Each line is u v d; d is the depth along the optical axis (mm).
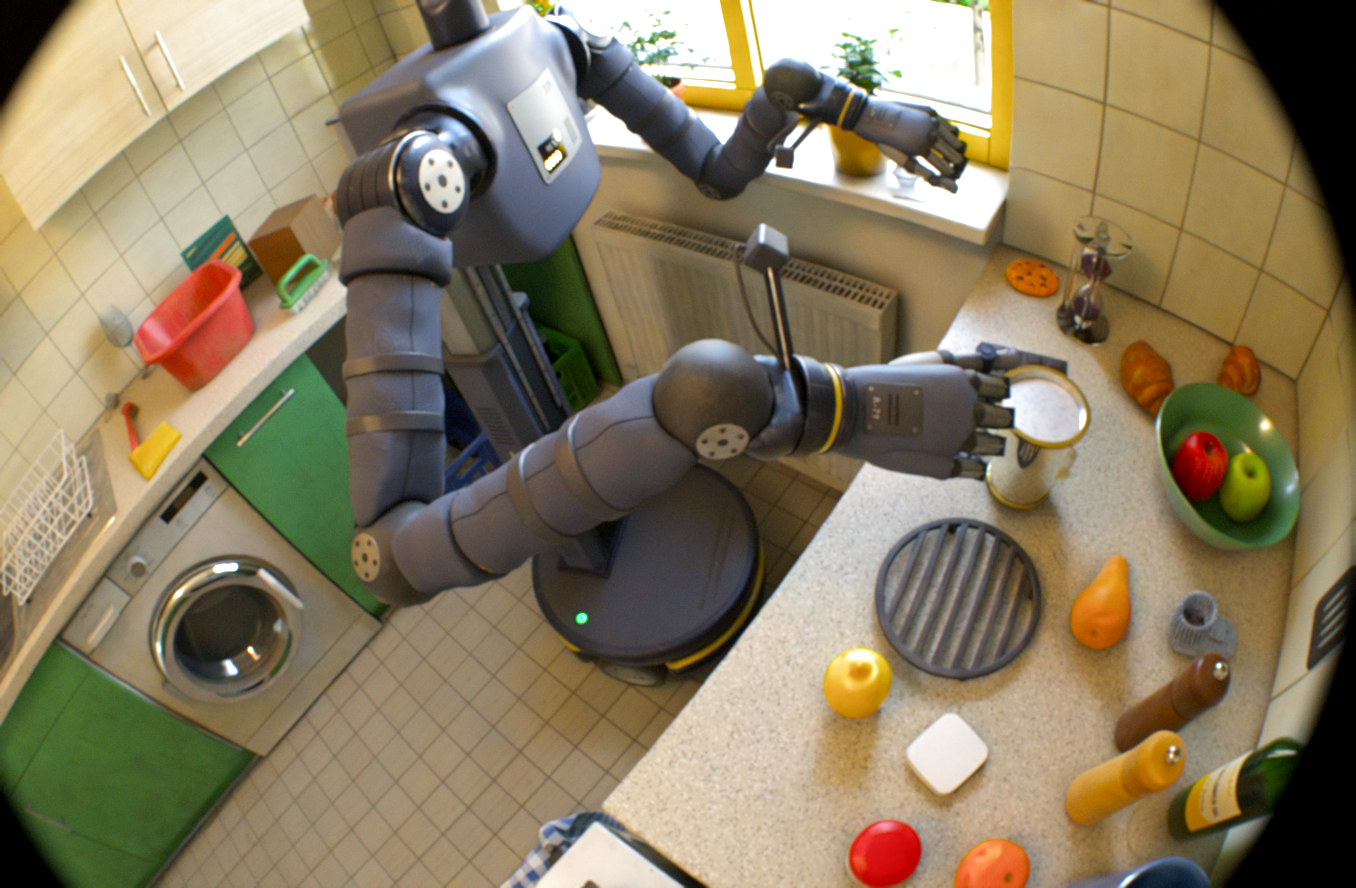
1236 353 622
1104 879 319
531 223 710
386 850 1366
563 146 728
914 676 568
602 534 1434
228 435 1195
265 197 1523
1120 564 535
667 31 1030
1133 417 669
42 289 1072
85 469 1156
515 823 1376
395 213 513
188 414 1176
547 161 705
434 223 542
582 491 416
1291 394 598
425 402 534
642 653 1330
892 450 414
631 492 418
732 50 1092
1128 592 505
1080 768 455
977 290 869
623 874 516
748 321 1384
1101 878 329
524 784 1438
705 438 382
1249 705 408
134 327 1351
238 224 1493
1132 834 391
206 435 1132
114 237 1202
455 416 2174
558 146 718
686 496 1551
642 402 406
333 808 1461
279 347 1222
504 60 619
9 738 823
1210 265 641
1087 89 623
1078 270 844
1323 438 462
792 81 660
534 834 1350
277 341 1241
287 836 1414
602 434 406
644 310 1626
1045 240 855
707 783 553
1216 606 440
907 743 529
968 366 425
